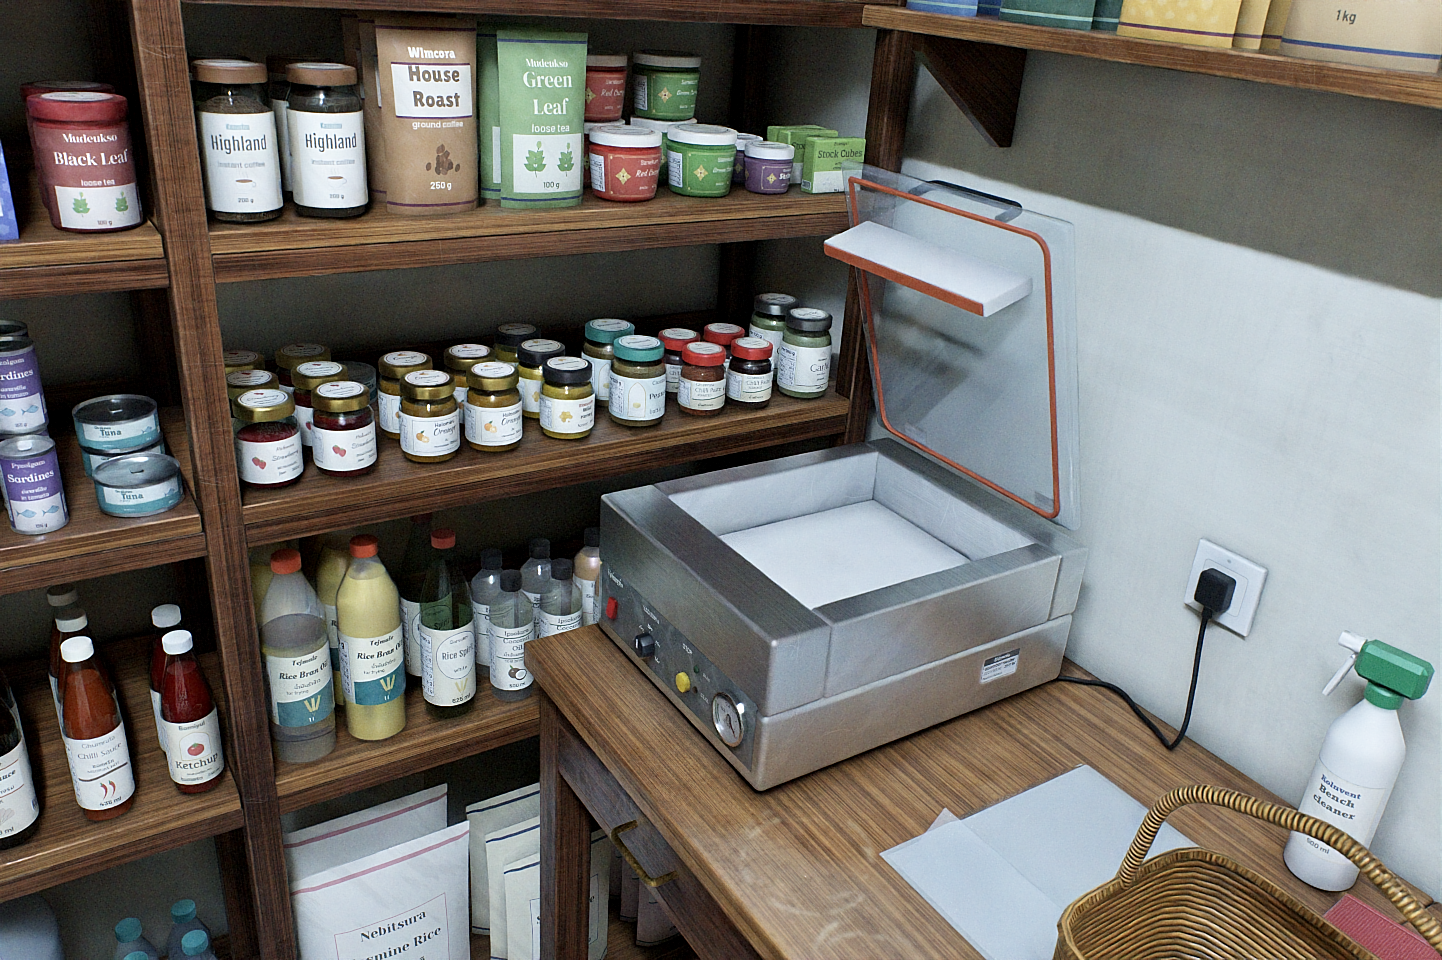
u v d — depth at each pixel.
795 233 1.519
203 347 1.162
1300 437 1.187
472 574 1.879
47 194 1.081
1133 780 1.284
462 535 1.867
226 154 1.126
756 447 1.630
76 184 1.066
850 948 1.038
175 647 1.309
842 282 1.768
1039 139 1.401
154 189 1.104
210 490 1.224
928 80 1.539
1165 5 1.028
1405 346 1.083
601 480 1.976
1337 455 1.157
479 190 1.399
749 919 1.069
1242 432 1.242
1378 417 1.116
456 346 1.478
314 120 1.159
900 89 1.515
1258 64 0.947
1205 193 1.228
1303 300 1.158
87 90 1.115
